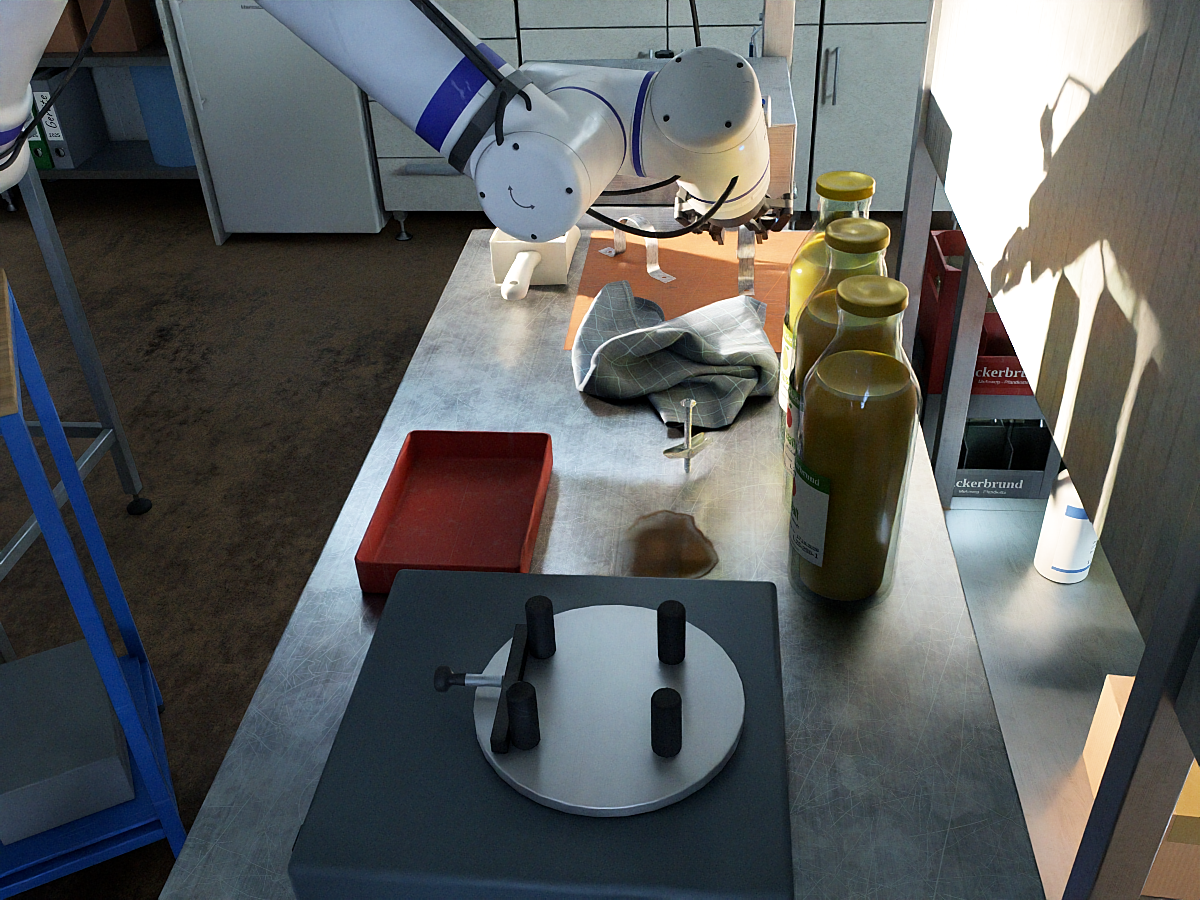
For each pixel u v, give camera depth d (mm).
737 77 987
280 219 3752
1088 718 1636
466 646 750
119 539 2471
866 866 695
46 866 1616
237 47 3436
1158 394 801
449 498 1029
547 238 962
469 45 914
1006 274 1222
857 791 743
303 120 3548
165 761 1771
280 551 2415
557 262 1383
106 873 1757
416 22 921
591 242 1505
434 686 694
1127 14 878
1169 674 747
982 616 1823
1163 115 803
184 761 1940
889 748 772
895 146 3418
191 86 3520
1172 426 776
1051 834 1474
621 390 1154
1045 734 1614
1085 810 1504
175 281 3589
